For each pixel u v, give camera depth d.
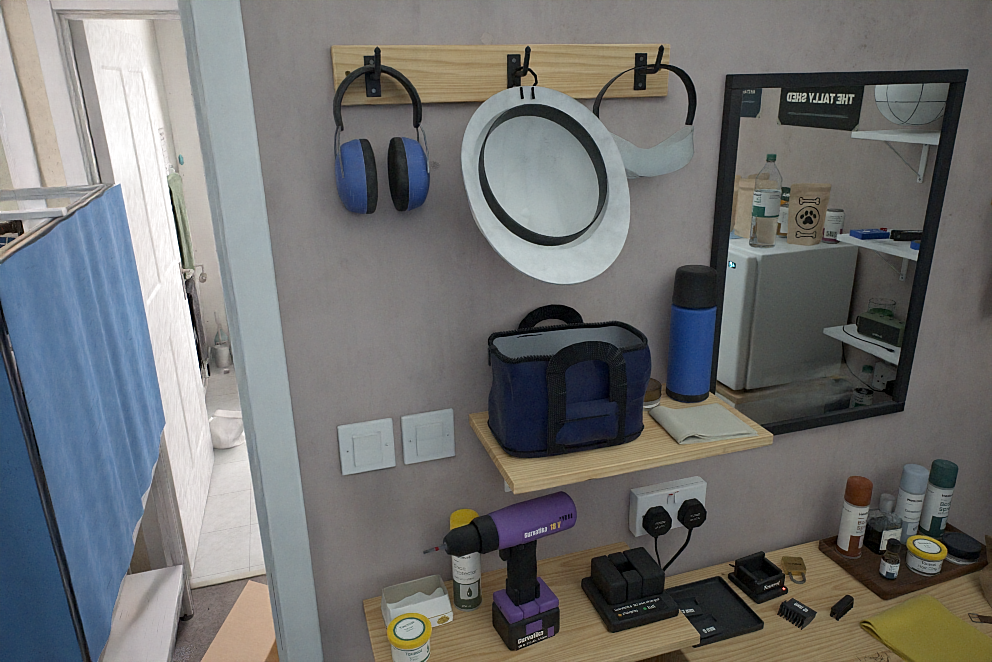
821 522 1.515
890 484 1.544
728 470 1.386
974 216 1.376
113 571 1.536
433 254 1.066
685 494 1.329
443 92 0.981
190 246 3.593
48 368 1.294
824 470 1.468
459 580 1.168
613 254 0.918
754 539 1.469
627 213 0.940
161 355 2.664
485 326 1.130
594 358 0.953
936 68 1.241
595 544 1.341
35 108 2.028
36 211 1.519
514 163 1.058
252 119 0.920
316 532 1.152
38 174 2.068
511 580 1.090
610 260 0.913
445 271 1.081
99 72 2.204
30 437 1.197
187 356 3.173
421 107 0.938
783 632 1.250
